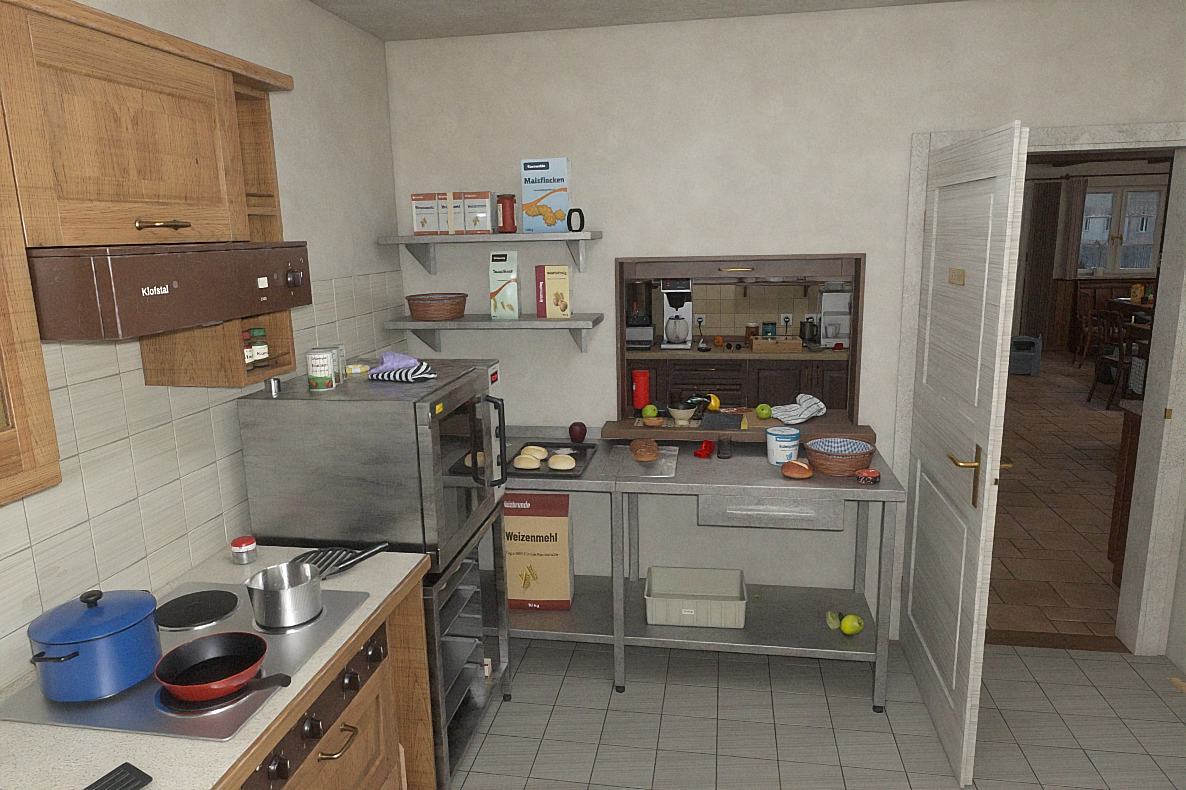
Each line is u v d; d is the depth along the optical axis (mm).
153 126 1491
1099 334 7582
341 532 2231
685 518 3478
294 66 2599
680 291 5643
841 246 3131
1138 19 2801
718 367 5562
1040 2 2842
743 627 3066
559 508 3202
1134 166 10125
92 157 1349
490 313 3439
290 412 2181
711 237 3211
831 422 3315
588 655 3348
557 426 3486
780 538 3421
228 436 2266
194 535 2125
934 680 2813
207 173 1648
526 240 3041
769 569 3459
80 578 1750
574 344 3402
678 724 2868
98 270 1213
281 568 1847
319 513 2231
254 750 1353
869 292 3148
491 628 3122
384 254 3301
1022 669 3164
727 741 2767
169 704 1460
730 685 3104
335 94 2872
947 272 2733
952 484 2622
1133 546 3265
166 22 2005
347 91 2962
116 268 1220
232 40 2273
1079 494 5155
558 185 3097
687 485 2819
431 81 3277
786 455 2990
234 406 2292
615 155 3210
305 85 2668
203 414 2156
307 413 2173
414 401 2119
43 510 1652
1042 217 10312
